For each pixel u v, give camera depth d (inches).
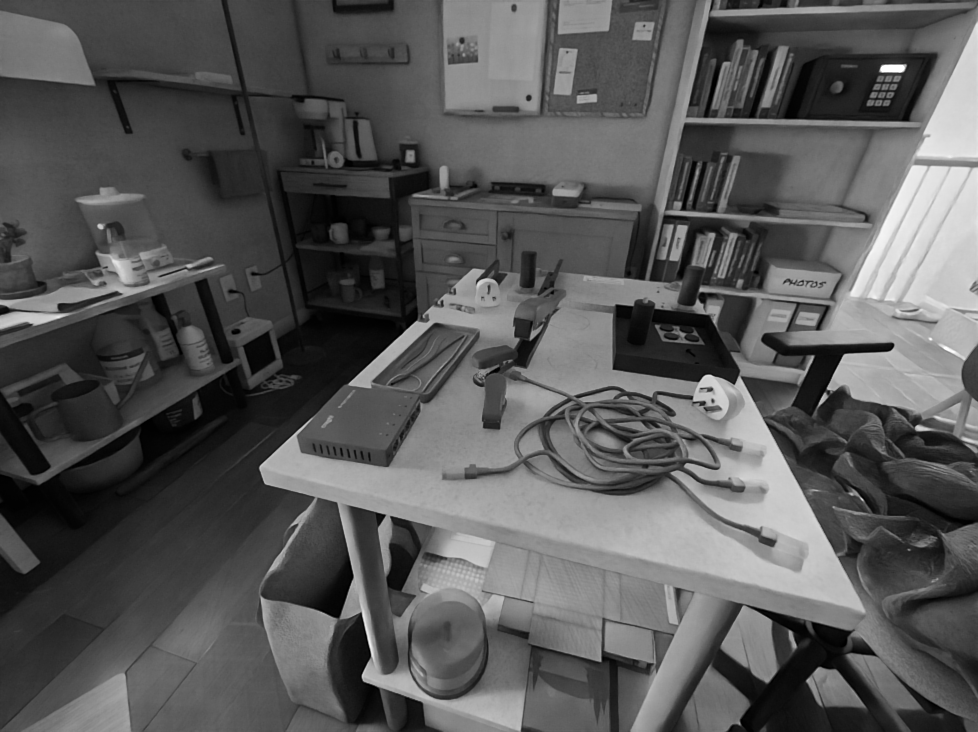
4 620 36.23
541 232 69.23
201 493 49.39
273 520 46.27
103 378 50.47
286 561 30.27
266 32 73.17
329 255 99.97
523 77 73.84
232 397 67.16
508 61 73.29
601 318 30.18
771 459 17.17
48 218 48.04
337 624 25.35
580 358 24.58
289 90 80.23
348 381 72.42
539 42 70.86
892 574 22.29
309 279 94.18
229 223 71.64
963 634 18.34
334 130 81.46
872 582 22.02
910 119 57.08
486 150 81.62
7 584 39.05
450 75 76.69
